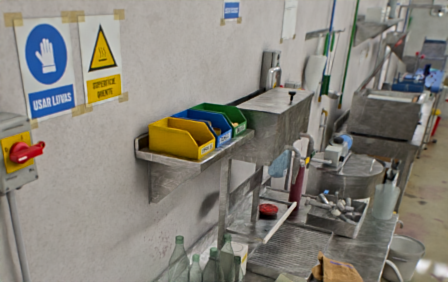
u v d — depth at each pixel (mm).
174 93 1420
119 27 1108
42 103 950
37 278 1072
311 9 2500
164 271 1657
